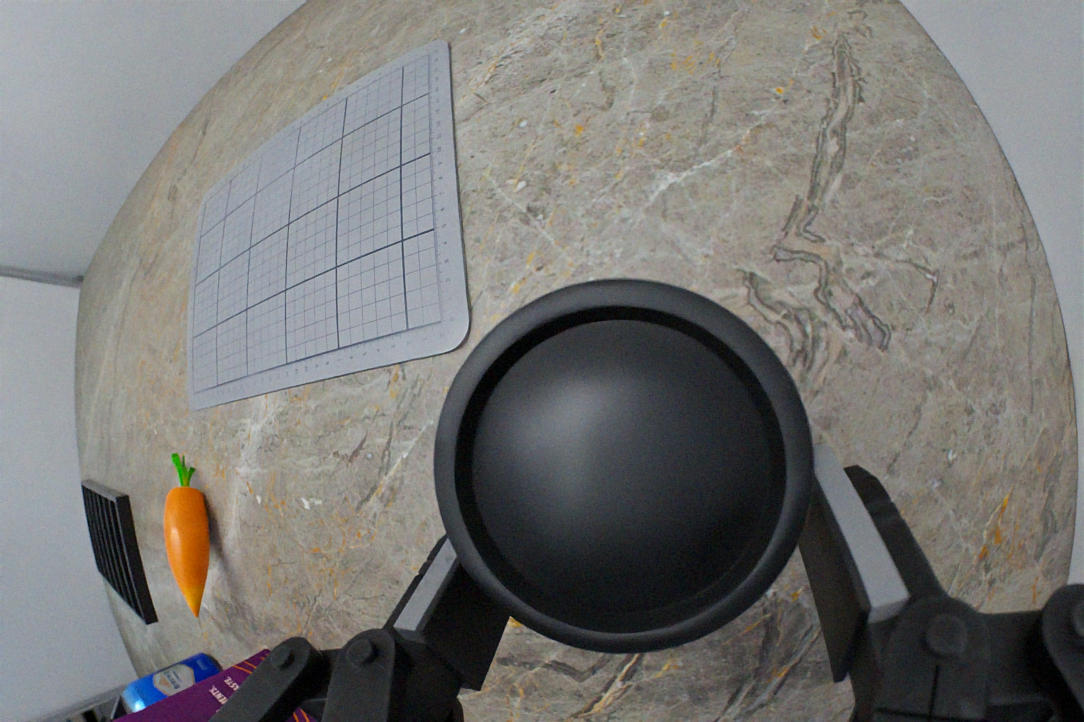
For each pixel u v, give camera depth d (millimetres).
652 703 148
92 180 339
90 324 458
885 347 126
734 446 51
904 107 116
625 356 56
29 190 257
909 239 121
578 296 57
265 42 290
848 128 129
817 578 50
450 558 70
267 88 269
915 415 120
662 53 157
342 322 206
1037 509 88
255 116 269
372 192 204
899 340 123
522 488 59
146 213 360
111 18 151
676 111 156
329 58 239
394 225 197
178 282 293
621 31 164
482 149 186
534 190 176
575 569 56
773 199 142
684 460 51
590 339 59
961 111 103
